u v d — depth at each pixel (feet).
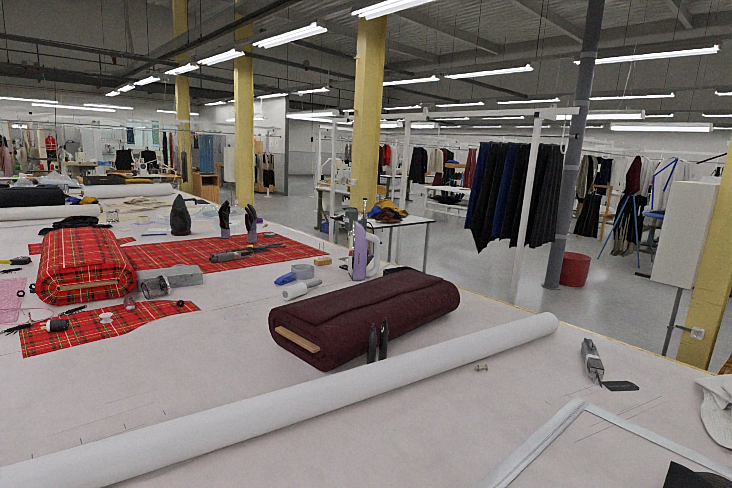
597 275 18.019
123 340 3.933
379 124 15.847
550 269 15.671
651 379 3.742
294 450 2.637
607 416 3.142
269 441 2.704
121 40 47.958
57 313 4.429
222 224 8.165
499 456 2.679
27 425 2.682
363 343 3.694
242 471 2.436
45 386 3.122
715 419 3.075
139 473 2.290
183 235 8.415
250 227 7.938
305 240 8.643
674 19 43.533
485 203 14.705
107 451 2.205
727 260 7.676
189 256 6.939
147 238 8.049
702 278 8.012
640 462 2.669
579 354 4.176
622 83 48.200
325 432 2.825
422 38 58.805
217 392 3.206
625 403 3.342
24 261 5.963
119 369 3.432
